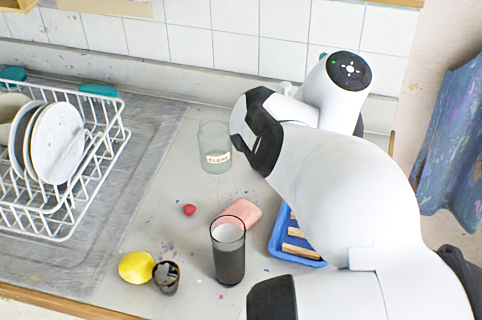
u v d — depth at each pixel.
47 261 1.063
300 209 0.485
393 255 0.431
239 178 1.200
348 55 0.754
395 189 0.436
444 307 0.394
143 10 1.168
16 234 1.109
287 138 0.581
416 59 1.151
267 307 0.403
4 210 1.152
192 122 1.328
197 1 1.184
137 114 1.348
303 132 0.578
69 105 1.146
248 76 1.288
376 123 1.274
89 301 0.998
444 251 0.453
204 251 1.070
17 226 1.123
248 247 1.075
